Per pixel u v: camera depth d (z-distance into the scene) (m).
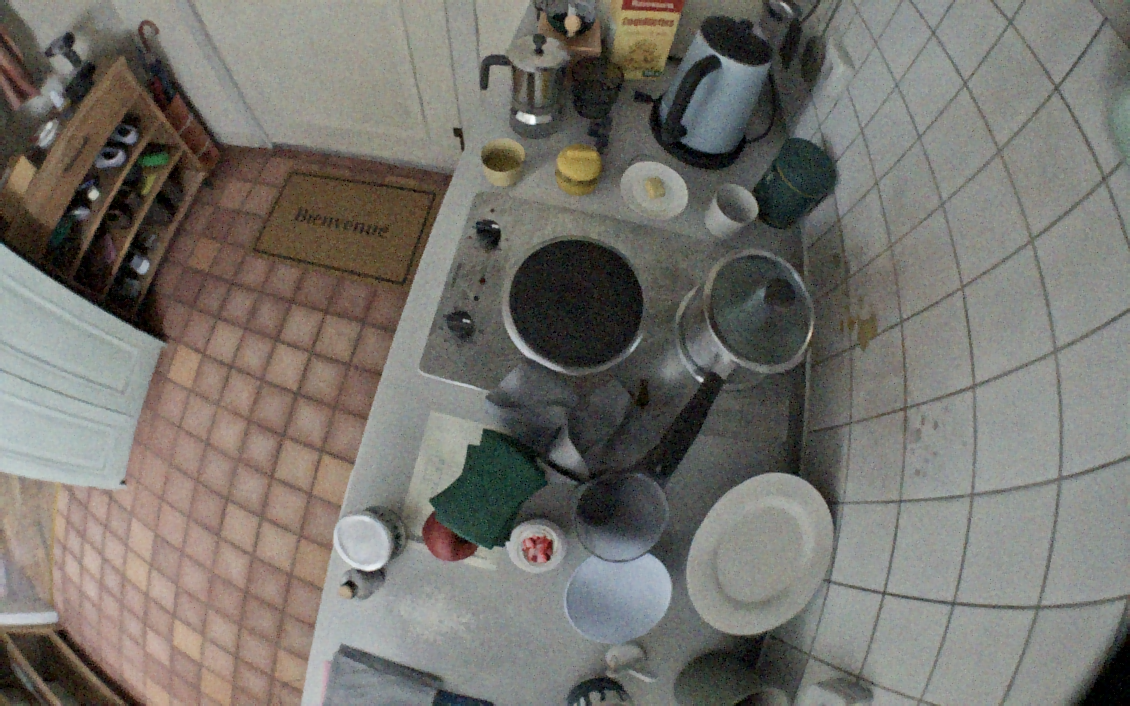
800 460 0.498
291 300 1.534
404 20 1.118
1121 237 0.089
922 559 0.225
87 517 1.039
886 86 0.437
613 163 0.701
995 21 0.211
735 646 0.387
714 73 0.560
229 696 0.813
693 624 0.407
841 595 0.308
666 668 0.380
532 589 0.435
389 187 1.750
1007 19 0.192
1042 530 0.107
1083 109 0.119
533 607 0.425
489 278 0.605
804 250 0.635
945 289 0.311
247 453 1.277
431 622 0.411
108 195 1.131
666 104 0.682
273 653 0.950
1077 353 0.128
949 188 0.317
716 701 0.277
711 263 0.622
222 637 0.942
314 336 1.478
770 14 0.733
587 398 0.534
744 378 0.497
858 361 0.443
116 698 0.553
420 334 0.573
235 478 1.232
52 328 0.821
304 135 1.734
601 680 0.351
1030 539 0.115
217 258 1.602
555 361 0.548
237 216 1.693
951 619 0.151
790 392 0.541
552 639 0.405
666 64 0.823
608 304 0.579
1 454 0.542
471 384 0.542
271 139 1.806
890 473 0.323
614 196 0.673
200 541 1.107
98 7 0.968
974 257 0.272
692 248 0.632
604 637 0.367
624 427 0.504
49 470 0.744
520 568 0.447
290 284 1.562
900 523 0.278
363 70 1.325
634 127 0.738
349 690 0.343
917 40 0.357
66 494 1.058
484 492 0.345
